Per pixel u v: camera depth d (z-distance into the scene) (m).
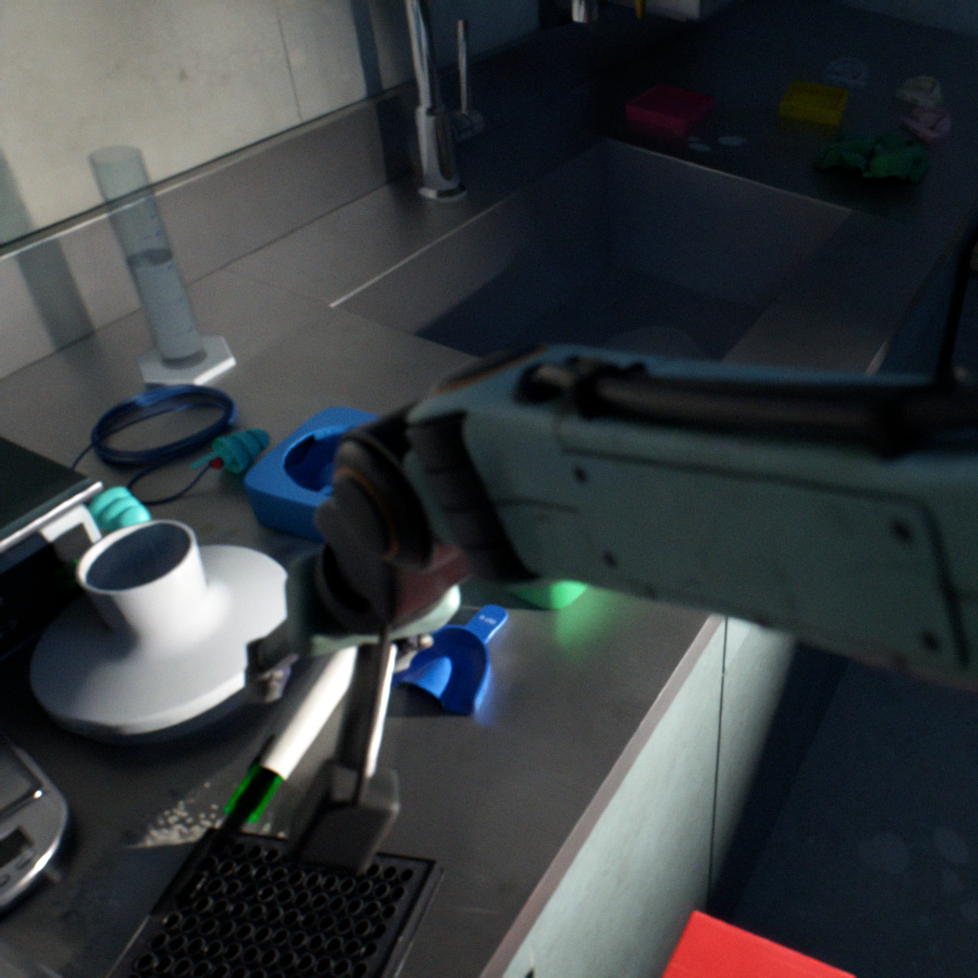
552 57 1.333
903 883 1.407
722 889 1.121
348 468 0.275
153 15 0.818
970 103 1.593
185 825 0.526
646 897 0.810
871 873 1.412
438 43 1.144
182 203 0.875
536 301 1.244
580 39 1.383
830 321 1.014
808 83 1.501
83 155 0.798
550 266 1.251
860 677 1.680
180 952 0.469
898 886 1.402
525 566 0.244
